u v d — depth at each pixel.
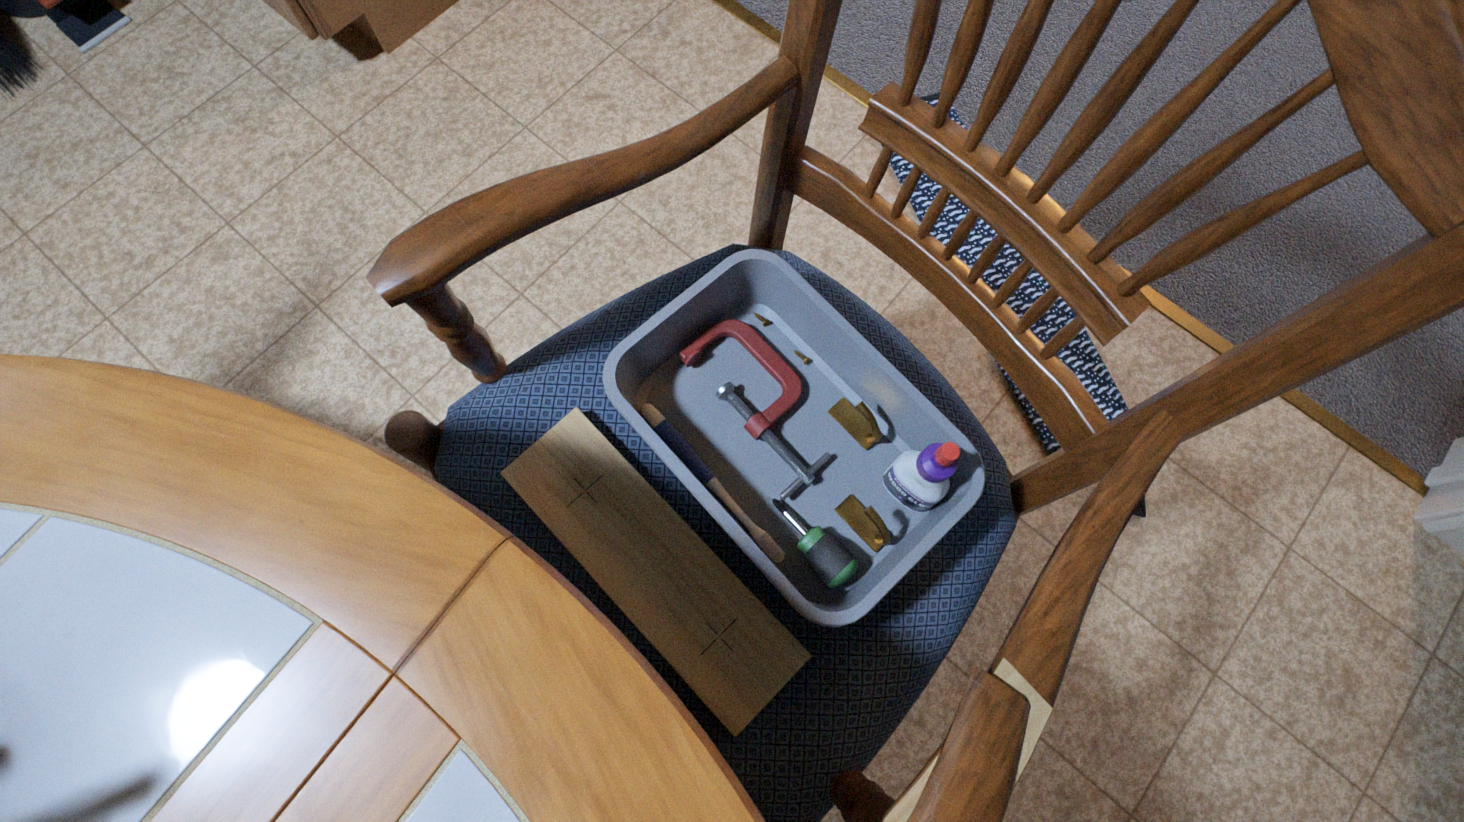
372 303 1.246
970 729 0.419
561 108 1.382
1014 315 0.614
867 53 1.440
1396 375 1.243
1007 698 0.427
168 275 1.254
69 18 1.416
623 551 0.618
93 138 1.340
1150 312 1.271
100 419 0.389
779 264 0.644
